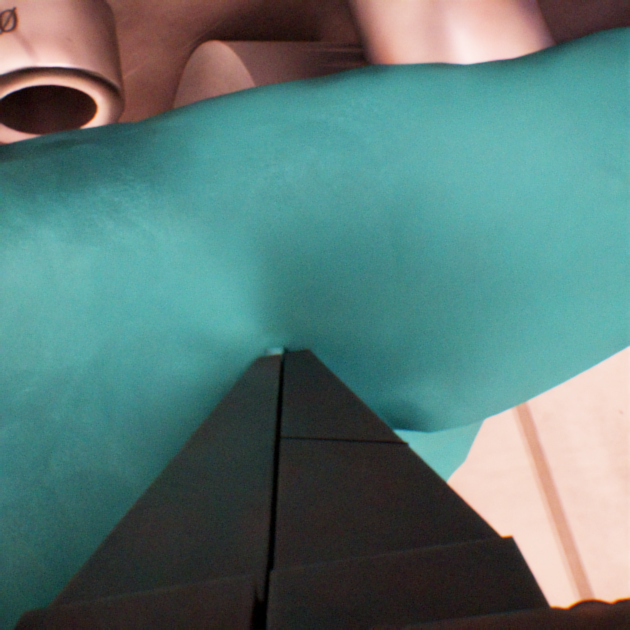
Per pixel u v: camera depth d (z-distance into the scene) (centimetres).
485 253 11.8
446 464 17.8
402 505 8.3
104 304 12.0
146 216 10.8
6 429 12.5
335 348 14.6
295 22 23.0
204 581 7.2
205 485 9.7
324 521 8.3
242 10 21.9
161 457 14.0
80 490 13.3
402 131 11.1
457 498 8.3
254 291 12.7
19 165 11.7
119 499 13.6
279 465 9.8
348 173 11.0
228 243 11.3
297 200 11.1
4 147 12.4
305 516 8.5
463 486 32.5
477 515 7.9
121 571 8.1
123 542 8.7
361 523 8.1
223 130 11.4
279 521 8.5
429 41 14.4
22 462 12.7
